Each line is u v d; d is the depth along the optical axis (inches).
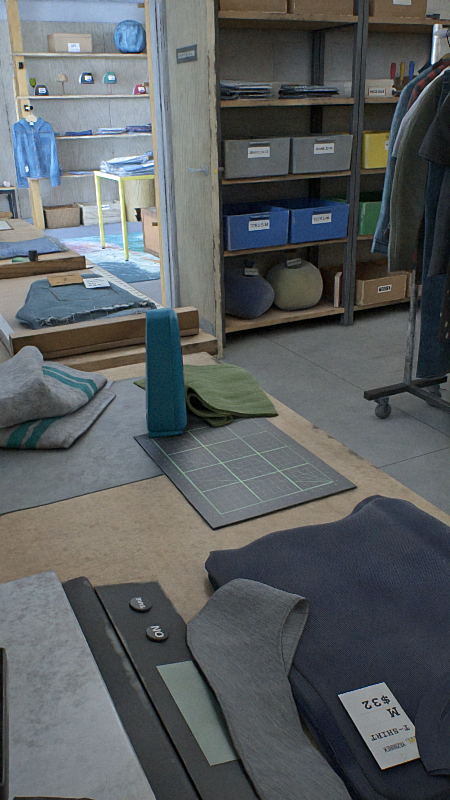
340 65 166.03
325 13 142.04
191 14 130.01
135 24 307.65
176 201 154.81
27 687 17.91
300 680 19.57
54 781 15.38
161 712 17.58
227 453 33.19
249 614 21.60
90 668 18.47
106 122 331.38
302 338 163.10
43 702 17.44
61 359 46.64
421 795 16.18
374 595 22.56
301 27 152.11
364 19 145.59
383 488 30.09
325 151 151.01
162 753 16.44
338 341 160.43
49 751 16.10
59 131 323.37
